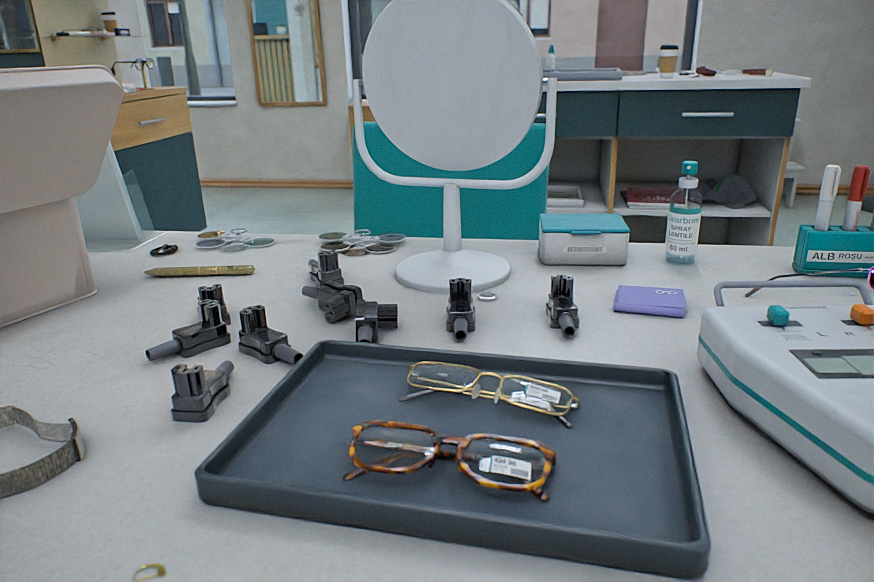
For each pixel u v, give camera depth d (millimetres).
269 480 414
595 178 2902
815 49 3991
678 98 2218
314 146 4755
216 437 473
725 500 396
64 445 437
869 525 373
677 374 543
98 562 361
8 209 639
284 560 359
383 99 743
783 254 828
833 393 401
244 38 4561
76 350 616
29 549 372
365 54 722
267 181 4908
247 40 4563
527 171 1289
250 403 517
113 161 874
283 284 771
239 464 431
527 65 676
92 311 707
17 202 641
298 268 825
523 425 466
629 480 405
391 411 488
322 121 4679
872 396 397
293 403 502
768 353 453
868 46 3938
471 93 709
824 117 4117
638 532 363
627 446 439
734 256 826
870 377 417
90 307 718
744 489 405
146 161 2967
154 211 3041
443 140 746
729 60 4093
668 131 2261
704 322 528
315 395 513
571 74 2255
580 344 601
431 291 735
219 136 4853
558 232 794
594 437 449
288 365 576
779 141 2280
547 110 691
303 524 385
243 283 778
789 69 4054
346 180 4802
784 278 748
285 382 505
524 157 1285
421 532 368
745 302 684
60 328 666
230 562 358
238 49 4596
